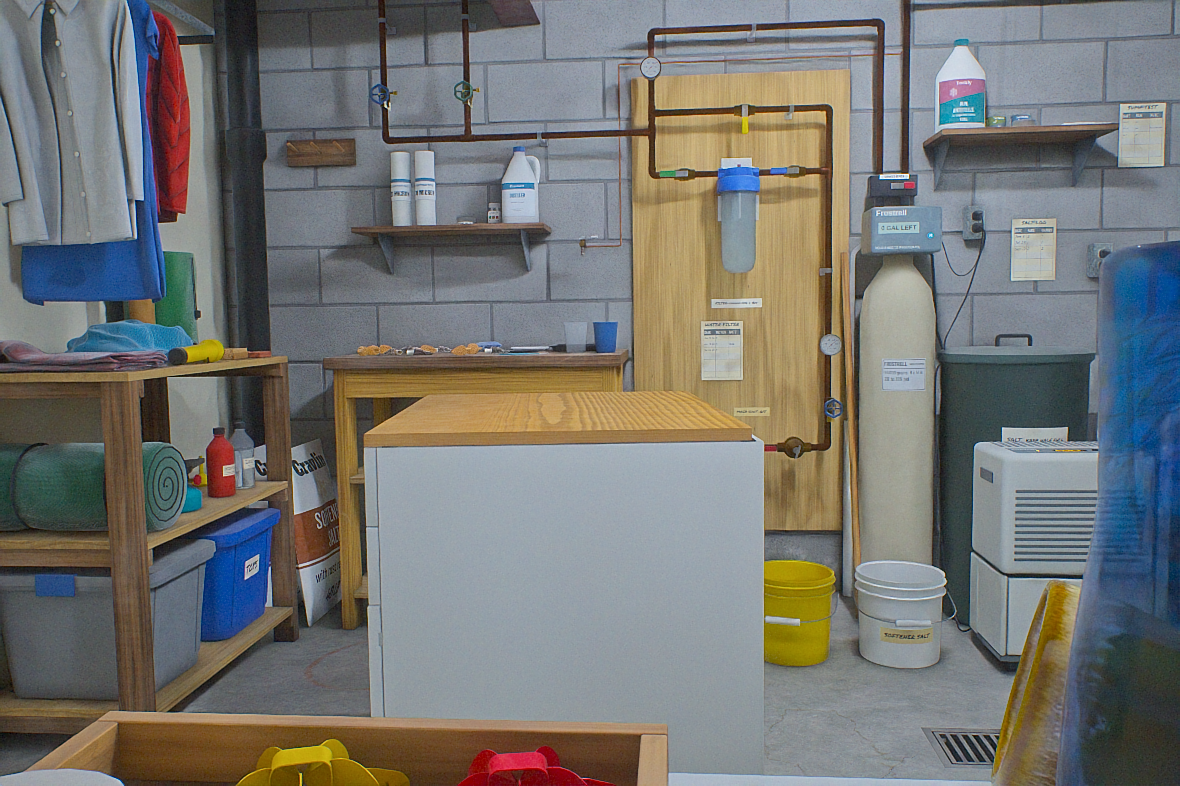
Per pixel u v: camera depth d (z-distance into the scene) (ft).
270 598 9.985
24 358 6.768
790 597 8.515
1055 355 9.031
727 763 5.113
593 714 5.066
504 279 10.930
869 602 8.640
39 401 7.893
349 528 9.726
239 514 9.086
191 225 10.411
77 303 8.407
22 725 7.038
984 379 9.290
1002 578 8.231
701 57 10.532
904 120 10.026
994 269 10.447
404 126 10.897
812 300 10.585
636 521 4.989
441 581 4.980
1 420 7.445
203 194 10.683
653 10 10.537
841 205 10.473
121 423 6.644
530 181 10.300
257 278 10.645
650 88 10.220
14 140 6.857
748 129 10.492
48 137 6.963
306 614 10.349
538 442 4.938
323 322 11.157
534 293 10.914
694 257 10.659
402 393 9.560
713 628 5.050
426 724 1.455
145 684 6.794
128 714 1.509
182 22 10.253
